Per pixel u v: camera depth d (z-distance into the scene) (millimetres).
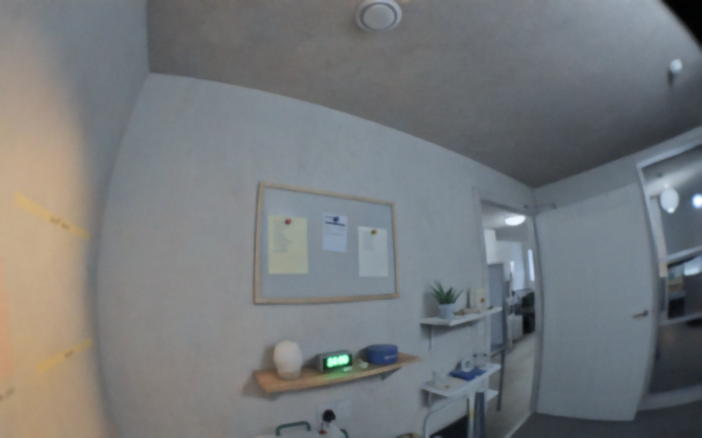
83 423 262
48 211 304
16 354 127
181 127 835
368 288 1064
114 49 432
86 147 449
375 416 933
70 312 377
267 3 620
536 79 891
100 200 595
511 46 746
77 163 416
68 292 382
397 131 1396
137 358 583
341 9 670
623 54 553
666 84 538
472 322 1359
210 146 882
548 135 1327
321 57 880
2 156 134
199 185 834
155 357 617
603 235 1497
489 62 853
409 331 1125
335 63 915
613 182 1535
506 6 578
